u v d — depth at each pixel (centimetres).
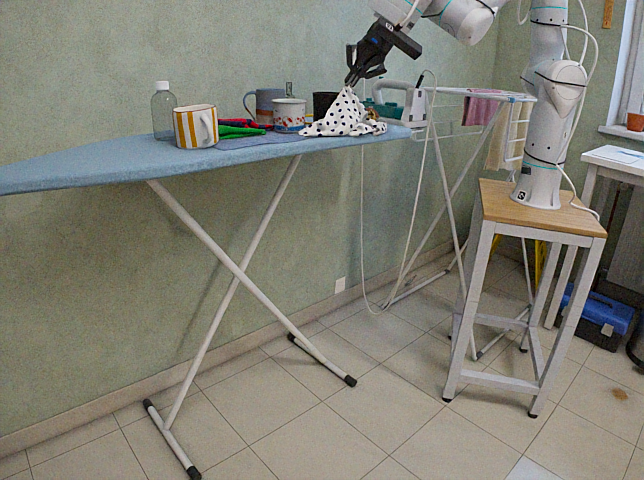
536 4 99.5
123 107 99.0
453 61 187.1
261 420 126.4
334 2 130.8
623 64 175.0
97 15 86.5
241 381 142.5
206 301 137.8
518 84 207.2
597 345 159.5
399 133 112.0
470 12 88.0
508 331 171.4
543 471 106.0
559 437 117.1
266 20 117.1
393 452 115.6
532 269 225.8
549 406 129.9
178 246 123.8
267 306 120.8
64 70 86.2
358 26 141.4
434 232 226.1
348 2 134.6
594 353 155.2
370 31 94.6
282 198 145.4
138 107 101.6
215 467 109.0
